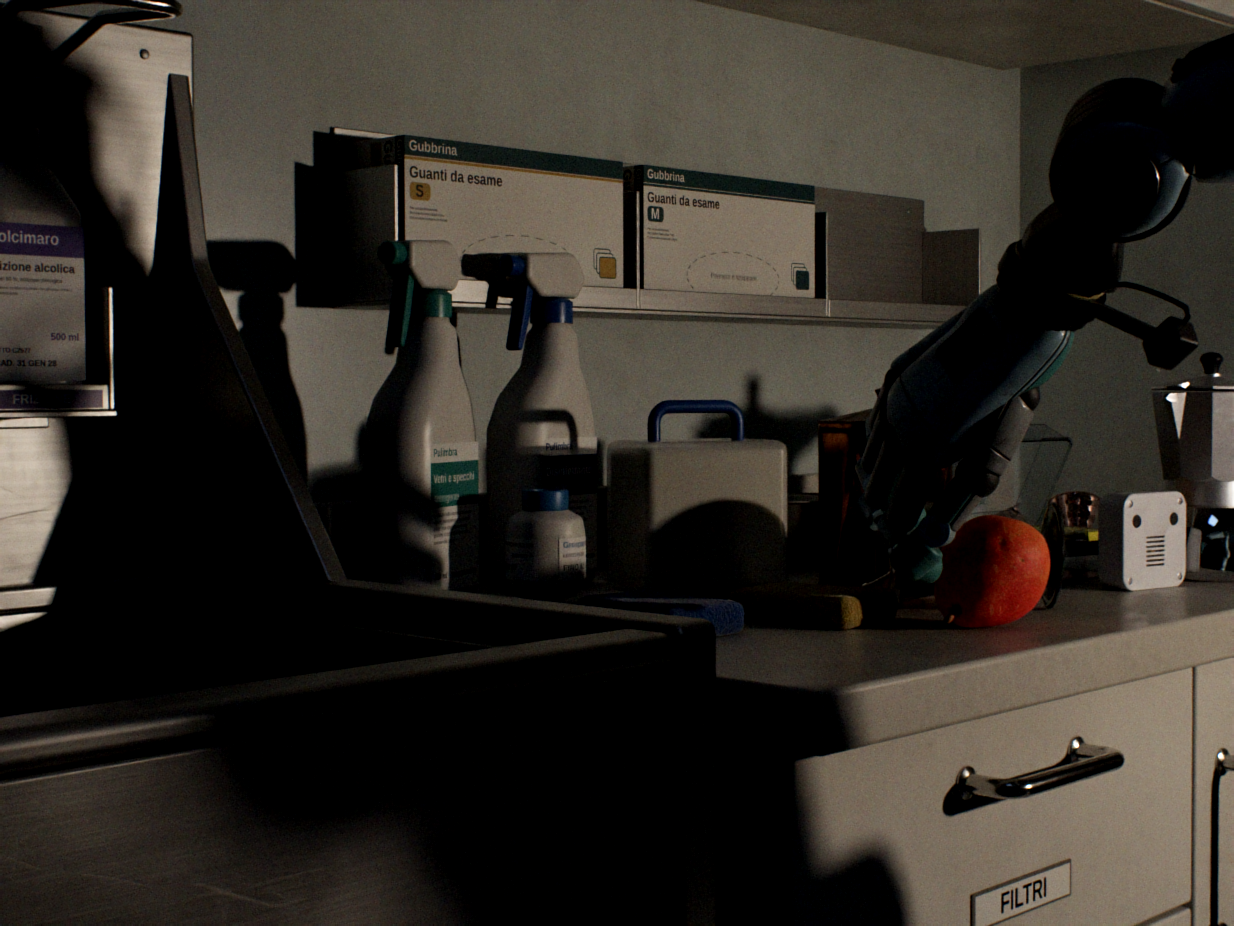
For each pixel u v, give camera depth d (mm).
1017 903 1150
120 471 1229
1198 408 1493
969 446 1102
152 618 1219
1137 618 1260
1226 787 1360
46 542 1191
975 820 1116
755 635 1181
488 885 838
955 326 1124
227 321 1225
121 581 1214
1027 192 2161
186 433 1246
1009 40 1951
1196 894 1329
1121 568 1420
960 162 2077
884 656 1087
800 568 1616
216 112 1364
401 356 1339
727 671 1032
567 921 876
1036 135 2151
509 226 1483
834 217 1904
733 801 1014
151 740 710
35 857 675
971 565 1191
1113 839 1239
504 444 1435
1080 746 1193
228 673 1175
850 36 1924
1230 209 1989
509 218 1483
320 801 768
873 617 1221
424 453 1302
